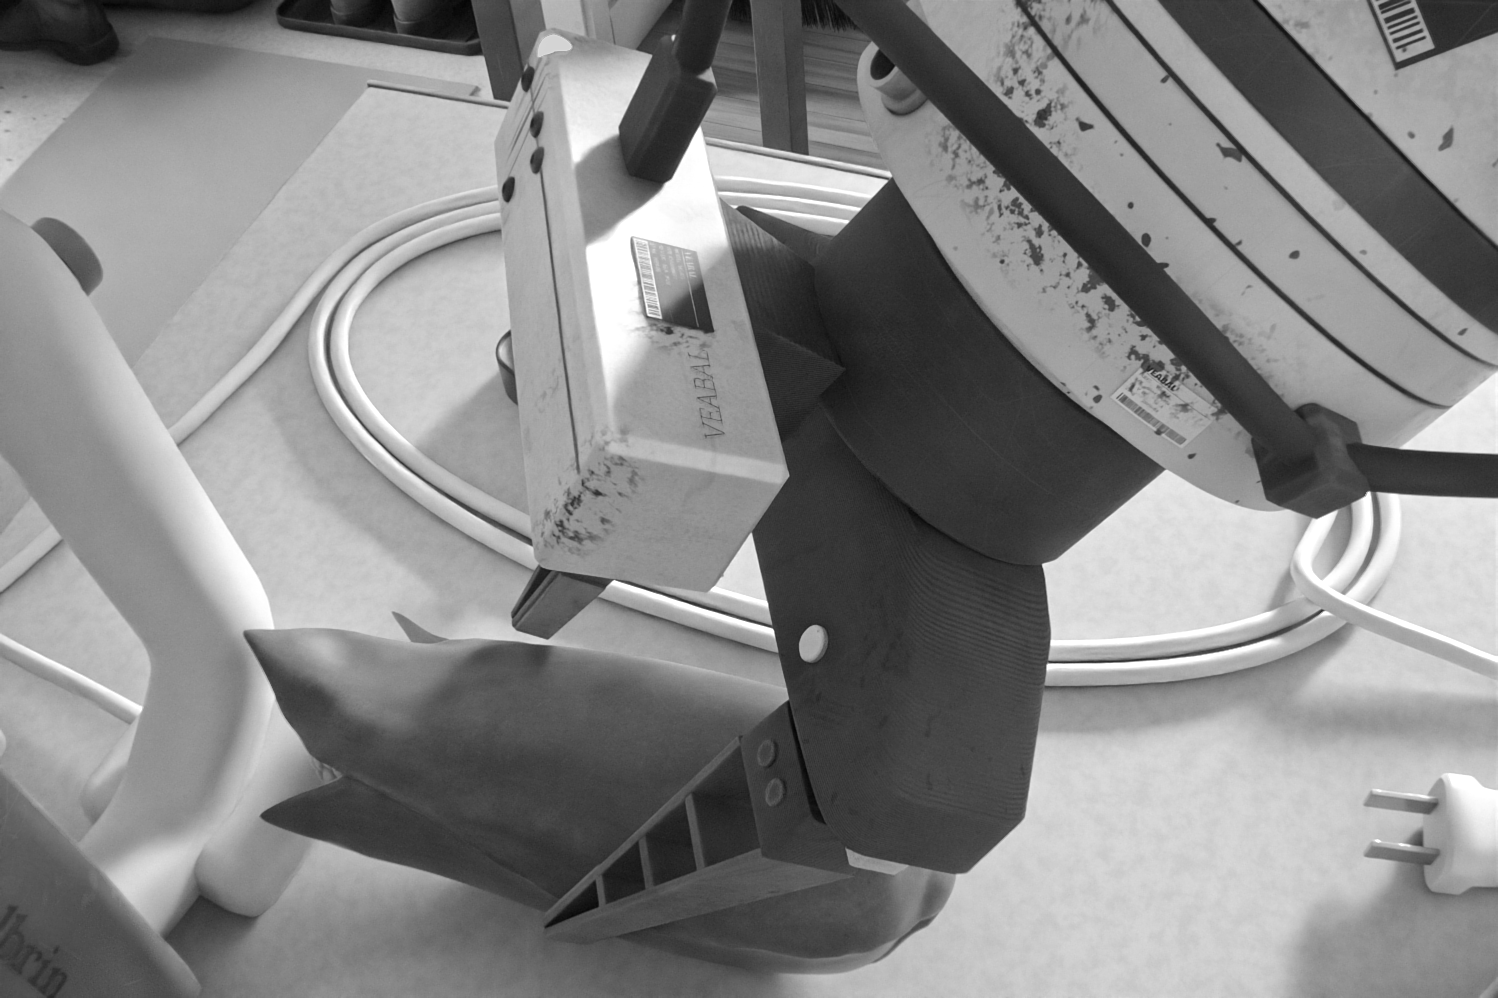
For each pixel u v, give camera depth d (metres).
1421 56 0.157
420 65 2.092
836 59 2.031
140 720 0.336
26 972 0.237
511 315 0.220
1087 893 0.337
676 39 0.205
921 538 0.223
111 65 2.168
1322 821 0.343
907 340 0.216
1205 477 0.198
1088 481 0.221
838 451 0.239
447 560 0.407
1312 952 0.323
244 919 0.345
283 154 1.980
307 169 0.517
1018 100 0.182
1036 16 0.180
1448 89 0.158
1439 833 0.325
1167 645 0.370
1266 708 0.362
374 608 0.399
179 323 0.473
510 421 0.437
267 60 2.125
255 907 0.336
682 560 0.195
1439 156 0.163
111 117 2.073
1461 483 0.186
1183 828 0.345
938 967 0.328
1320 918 0.328
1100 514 0.231
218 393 0.445
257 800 0.340
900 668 0.216
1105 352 0.188
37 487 0.269
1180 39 0.169
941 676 0.219
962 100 0.166
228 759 0.333
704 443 0.184
